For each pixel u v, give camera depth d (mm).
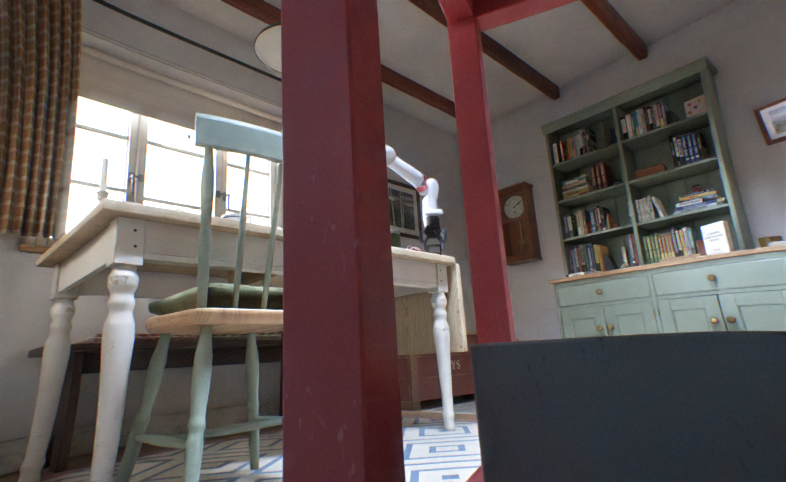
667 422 210
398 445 207
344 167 209
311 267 205
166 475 1507
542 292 3878
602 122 3688
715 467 203
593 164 3697
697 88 3264
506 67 3494
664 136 3281
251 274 1836
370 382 190
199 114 1156
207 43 2990
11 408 2026
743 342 206
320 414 190
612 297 3055
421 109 4200
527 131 4171
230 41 3111
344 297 196
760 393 202
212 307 1213
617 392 219
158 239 1348
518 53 3505
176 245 1379
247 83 3132
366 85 233
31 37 2263
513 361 240
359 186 207
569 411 226
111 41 2594
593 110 3505
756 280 2570
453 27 660
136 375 2327
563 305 3281
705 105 3092
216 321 1119
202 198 1140
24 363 2069
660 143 3371
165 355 1309
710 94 3045
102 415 1184
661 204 3236
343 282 197
